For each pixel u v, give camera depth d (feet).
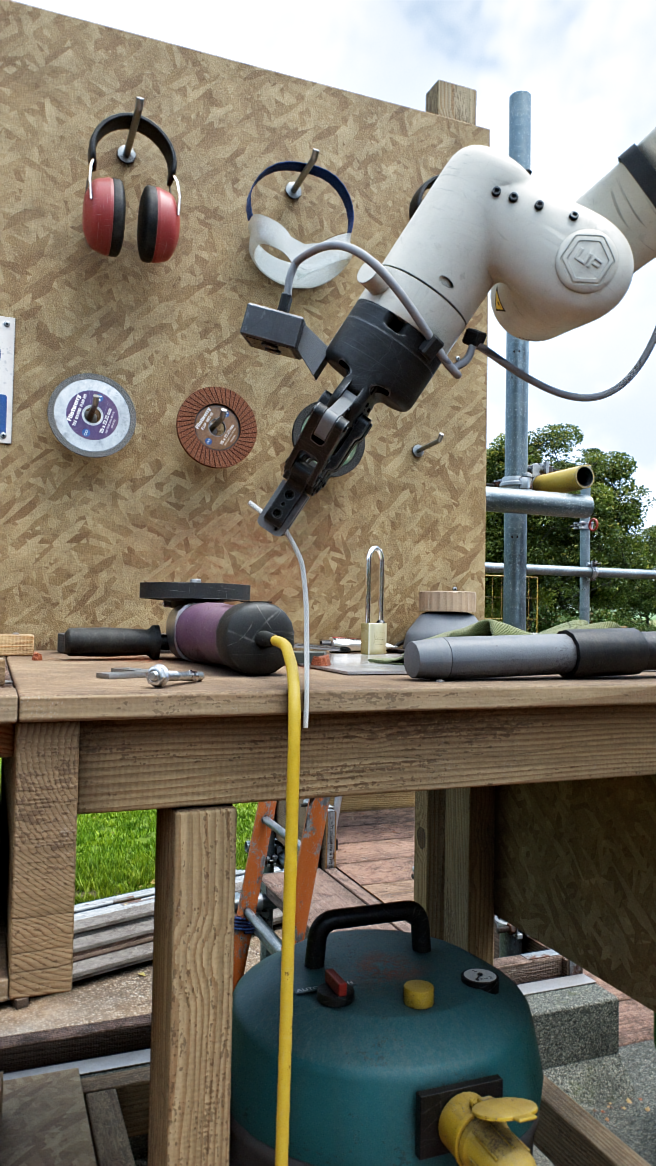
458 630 3.297
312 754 2.167
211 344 4.071
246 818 44.644
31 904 1.836
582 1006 5.095
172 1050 1.999
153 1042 2.177
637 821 3.346
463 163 1.885
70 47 3.860
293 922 1.948
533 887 3.964
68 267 3.831
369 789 2.224
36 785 1.846
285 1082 1.924
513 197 1.848
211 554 4.044
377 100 4.440
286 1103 1.923
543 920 3.886
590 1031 5.105
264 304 4.177
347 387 1.910
